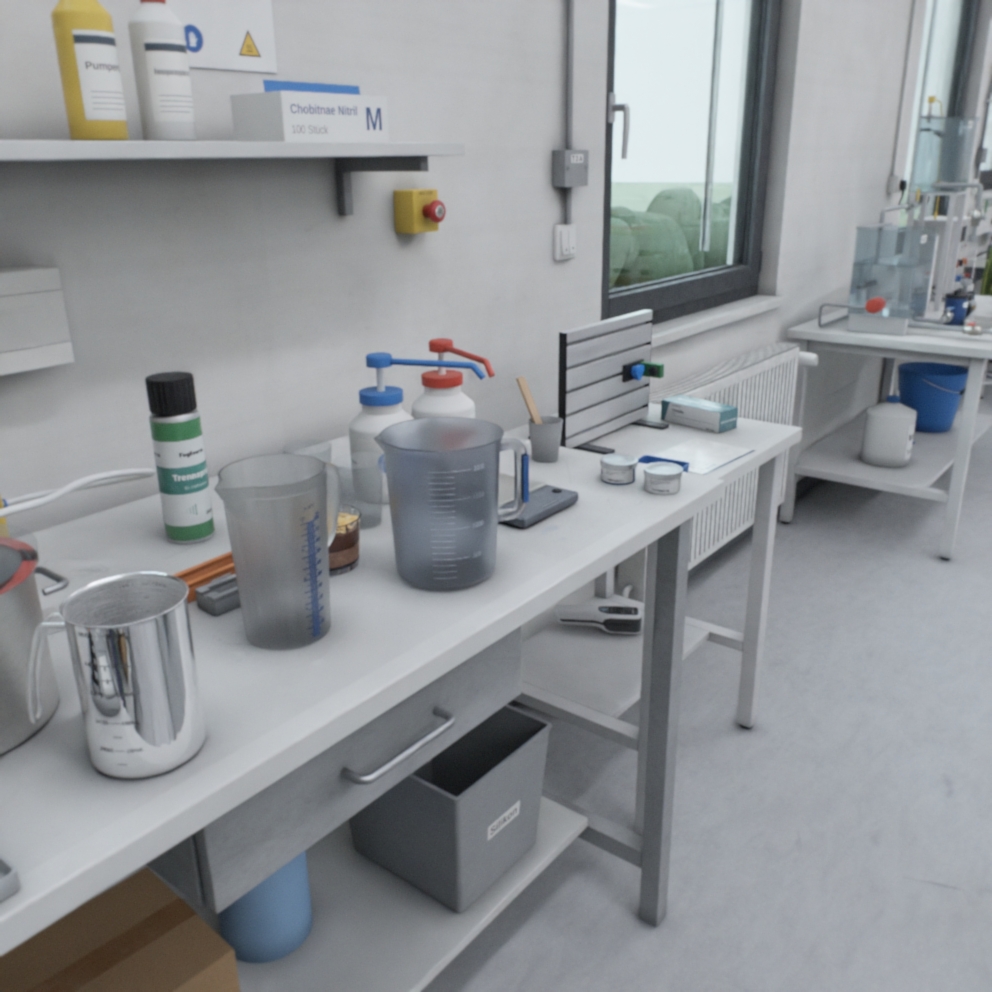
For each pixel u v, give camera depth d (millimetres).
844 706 2482
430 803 1520
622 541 1266
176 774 797
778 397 3222
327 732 872
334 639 1018
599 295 2441
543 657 2255
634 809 2103
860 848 1975
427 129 1825
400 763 955
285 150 1287
